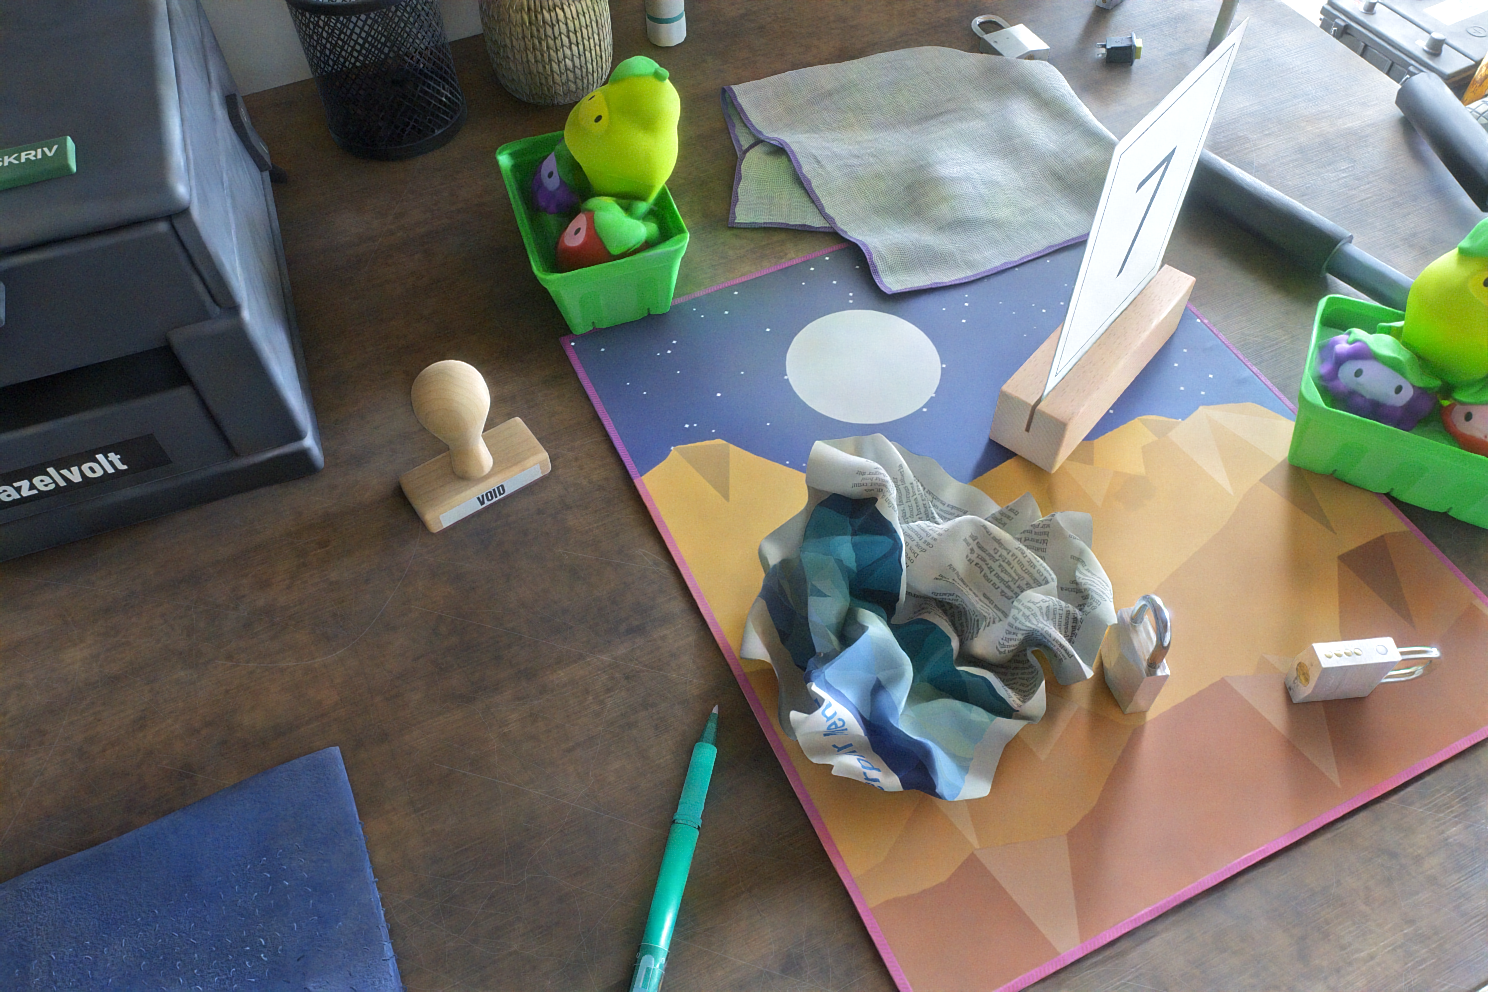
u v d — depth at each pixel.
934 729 0.443
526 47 0.662
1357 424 0.478
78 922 0.405
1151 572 0.492
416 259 0.618
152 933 0.403
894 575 0.456
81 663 0.474
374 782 0.442
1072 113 0.668
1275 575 0.490
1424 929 0.405
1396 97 0.678
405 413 0.553
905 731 0.438
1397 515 0.508
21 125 0.419
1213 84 0.456
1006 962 0.398
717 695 0.462
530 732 0.454
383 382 0.566
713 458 0.532
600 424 0.548
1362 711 0.452
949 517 0.507
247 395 0.472
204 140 0.468
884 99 0.684
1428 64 1.885
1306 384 0.486
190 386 0.461
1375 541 0.500
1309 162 0.659
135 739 0.454
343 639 0.480
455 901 0.415
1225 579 0.490
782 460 0.531
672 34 0.729
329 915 0.407
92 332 0.429
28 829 0.432
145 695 0.465
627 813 0.433
